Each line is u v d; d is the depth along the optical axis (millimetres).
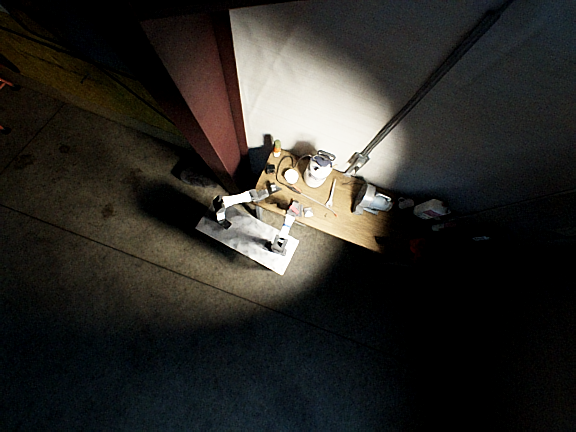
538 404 1904
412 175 1691
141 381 2074
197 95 1080
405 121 1252
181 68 899
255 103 1570
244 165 2382
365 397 2254
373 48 958
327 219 1820
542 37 741
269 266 1688
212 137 1417
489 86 933
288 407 2150
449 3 745
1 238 2290
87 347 2103
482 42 808
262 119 1714
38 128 2692
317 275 2564
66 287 2229
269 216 2708
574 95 856
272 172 1858
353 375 2300
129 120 2614
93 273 2295
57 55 1861
